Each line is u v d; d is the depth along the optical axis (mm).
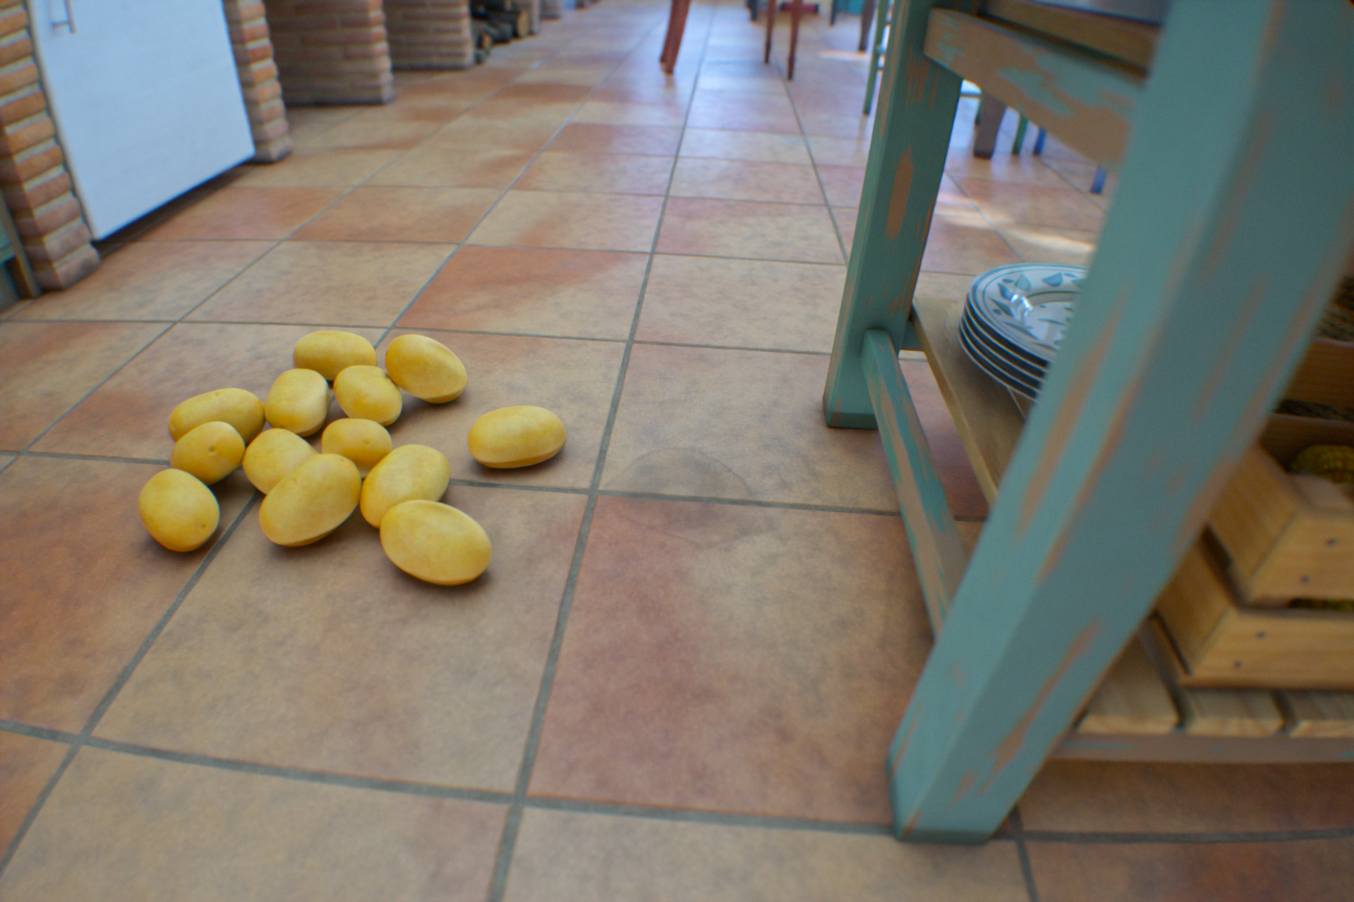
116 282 1097
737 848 448
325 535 635
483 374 884
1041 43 370
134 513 668
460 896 418
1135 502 266
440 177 1530
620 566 636
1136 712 364
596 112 2080
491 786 474
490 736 503
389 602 595
